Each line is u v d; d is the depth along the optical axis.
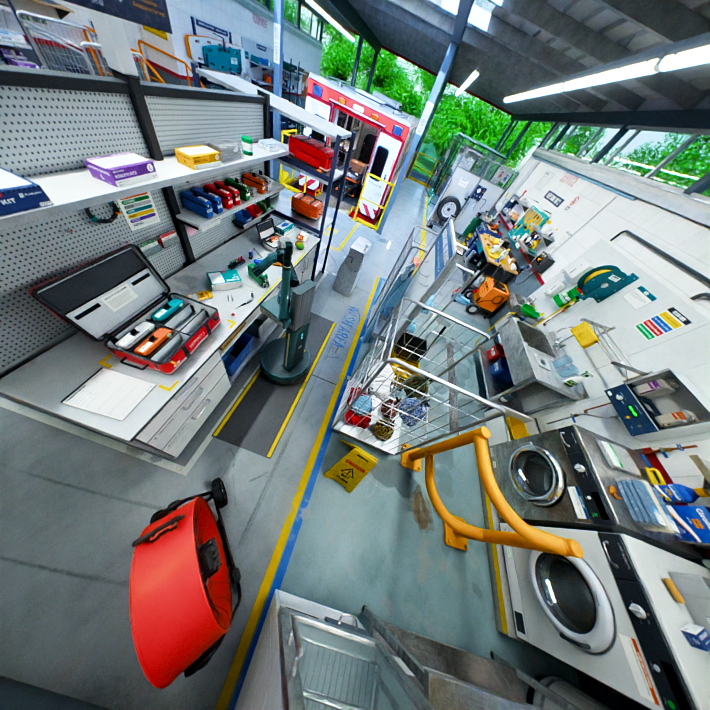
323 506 1.821
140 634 0.829
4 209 0.745
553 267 3.529
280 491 1.793
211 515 1.424
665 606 1.144
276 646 0.869
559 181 4.257
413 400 1.658
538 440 2.018
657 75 2.508
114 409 1.080
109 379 1.148
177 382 1.249
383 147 4.899
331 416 2.304
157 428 1.255
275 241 2.369
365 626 1.493
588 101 4.033
